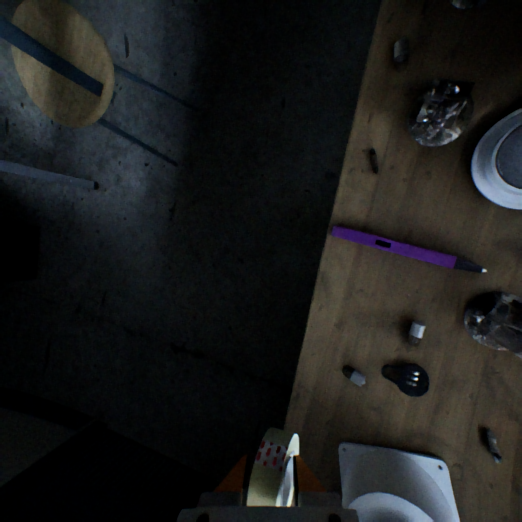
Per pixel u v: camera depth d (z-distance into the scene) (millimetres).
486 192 371
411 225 408
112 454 1631
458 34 385
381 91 411
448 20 388
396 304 419
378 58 410
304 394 465
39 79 1139
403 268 414
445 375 406
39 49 917
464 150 386
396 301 419
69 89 1109
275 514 166
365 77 416
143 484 1507
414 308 412
